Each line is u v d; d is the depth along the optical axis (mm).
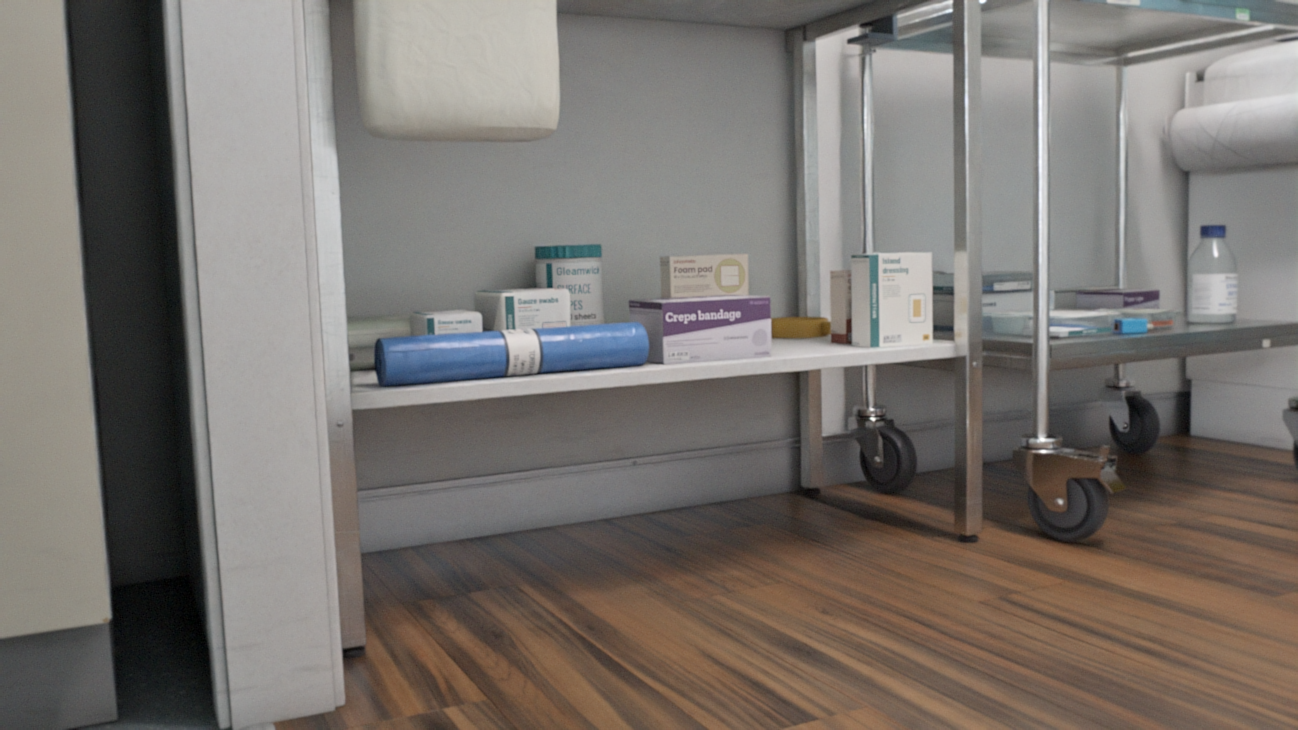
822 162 2076
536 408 1859
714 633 1322
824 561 1613
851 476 2151
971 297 1645
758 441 2061
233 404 1057
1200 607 1350
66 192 996
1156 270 2507
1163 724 1026
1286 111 2150
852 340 1689
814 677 1176
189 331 1040
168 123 1281
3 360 984
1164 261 2516
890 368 2186
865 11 1812
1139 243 2475
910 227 2180
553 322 1518
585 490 1900
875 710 1085
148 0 1509
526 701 1135
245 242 1050
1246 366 2406
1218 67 2405
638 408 1945
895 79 2136
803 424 2057
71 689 1084
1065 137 2348
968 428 1663
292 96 1058
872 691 1132
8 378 986
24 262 985
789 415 2088
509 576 1587
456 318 1446
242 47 1034
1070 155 2358
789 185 2047
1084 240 2396
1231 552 1582
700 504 2004
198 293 1042
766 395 2061
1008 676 1158
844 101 2087
